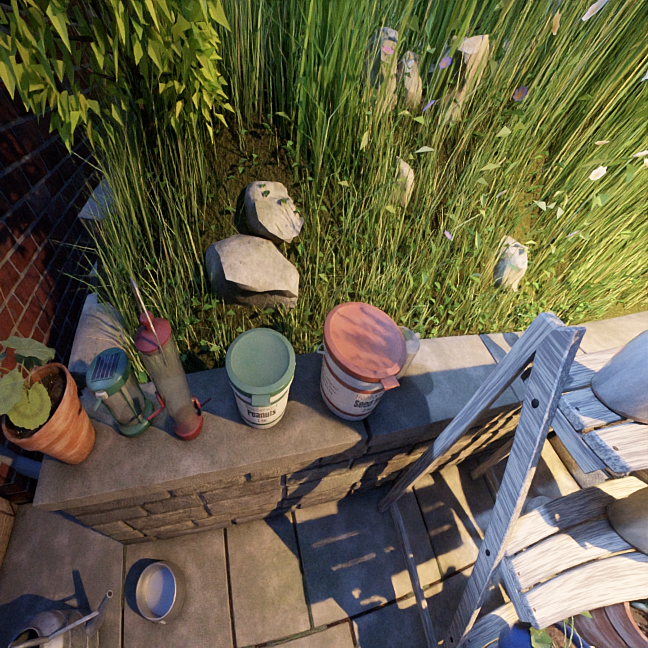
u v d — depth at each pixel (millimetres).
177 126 502
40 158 1110
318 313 795
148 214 627
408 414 627
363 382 487
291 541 952
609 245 893
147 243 676
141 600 800
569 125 731
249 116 585
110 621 796
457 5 559
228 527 967
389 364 490
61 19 329
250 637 807
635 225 818
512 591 445
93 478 529
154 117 490
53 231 1174
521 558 450
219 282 663
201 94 483
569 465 1086
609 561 448
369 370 476
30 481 934
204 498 711
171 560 905
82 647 682
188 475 543
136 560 896
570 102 701
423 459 694
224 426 597
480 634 586
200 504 757
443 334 873
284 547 942
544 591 420
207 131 581
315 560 923
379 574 902
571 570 443
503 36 653
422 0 594
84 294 1474
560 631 491
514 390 687
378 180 657
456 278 848
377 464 827
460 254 765
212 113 576
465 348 751
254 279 642
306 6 453
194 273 701
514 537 469
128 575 870
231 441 581
